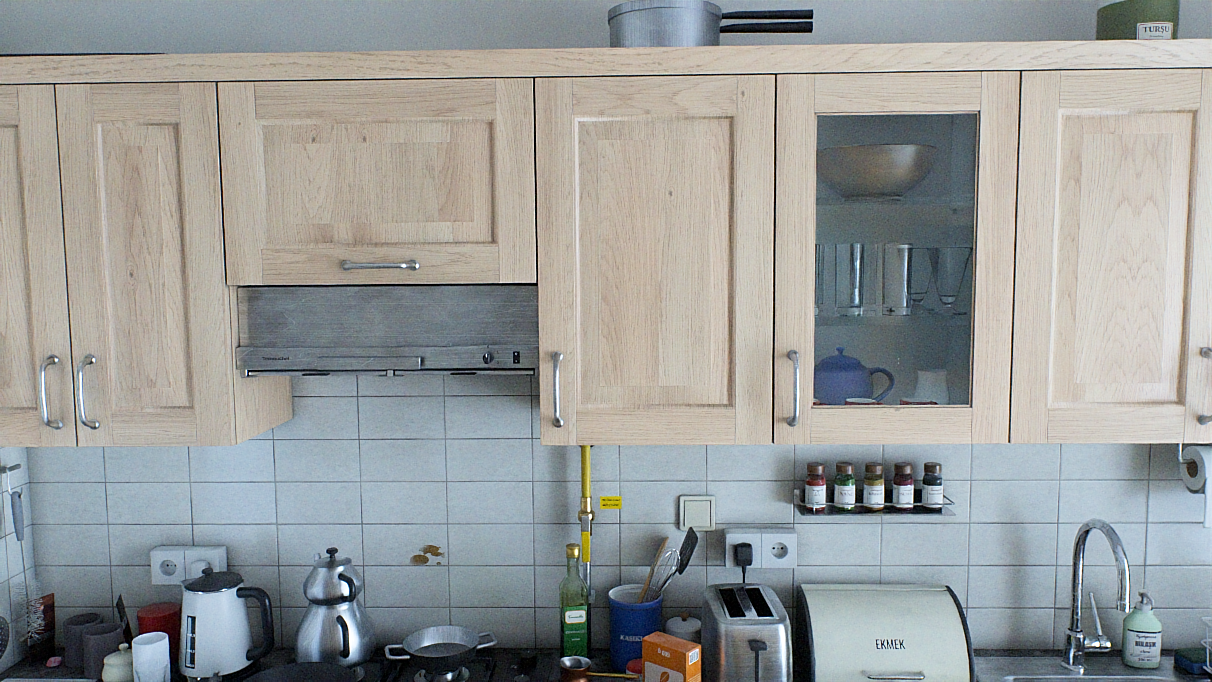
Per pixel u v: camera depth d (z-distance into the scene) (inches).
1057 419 70.29
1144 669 80.93
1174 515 83.86
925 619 78.78
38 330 71.63
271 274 70.77
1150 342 69.61
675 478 84.70
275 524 86.07
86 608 87.31
